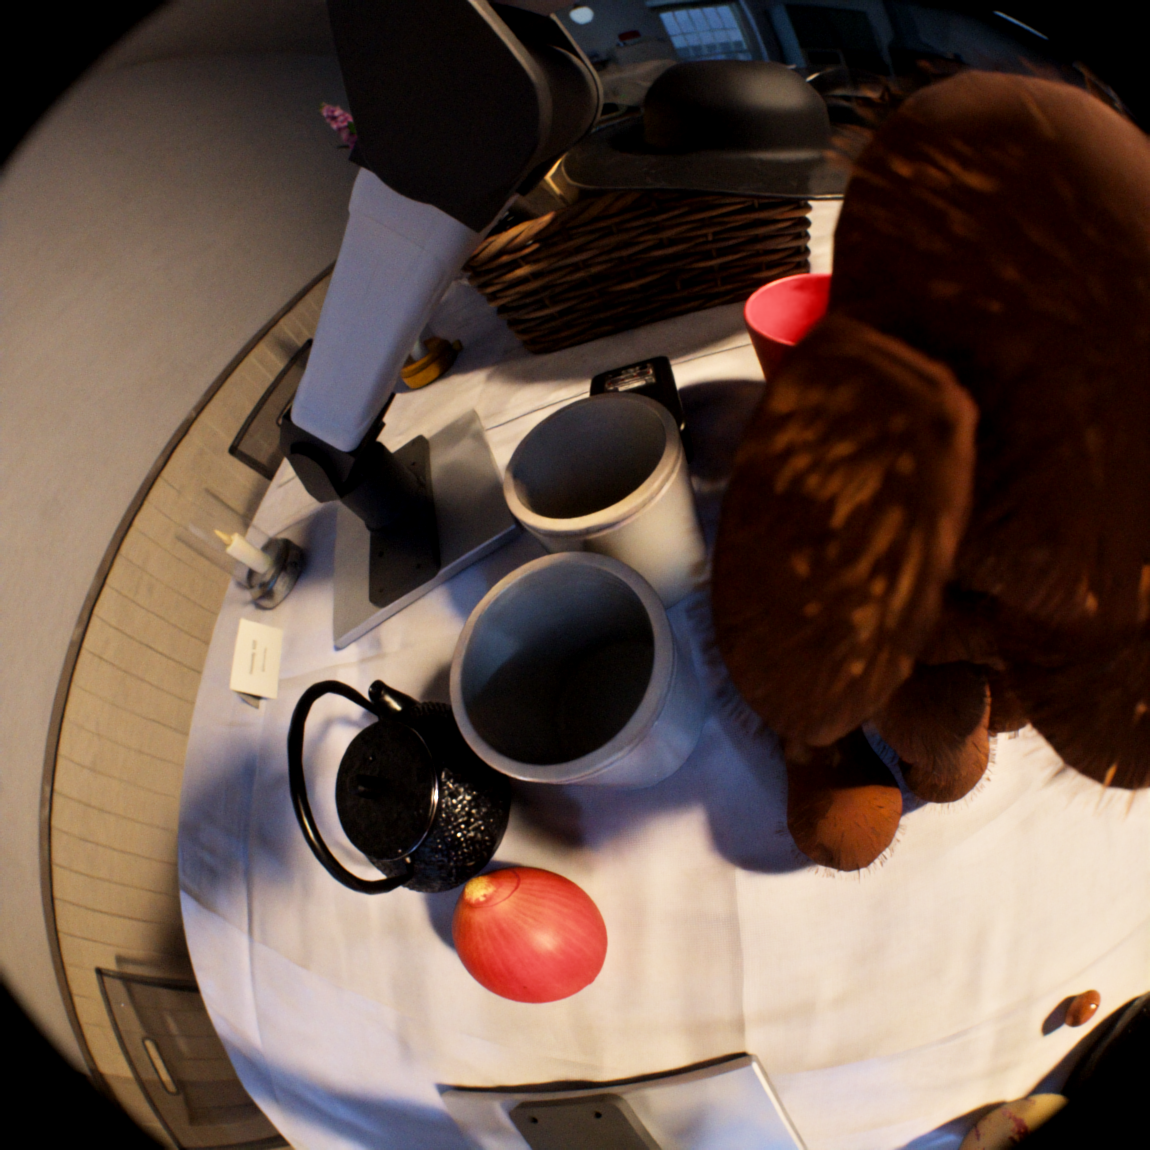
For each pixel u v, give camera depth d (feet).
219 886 0.897
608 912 0.604
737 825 0.612
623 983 0.522
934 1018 0.274
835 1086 0.267
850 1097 0.236
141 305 2.456
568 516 0.906
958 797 0.386
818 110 0.599
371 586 1.121
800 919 0.489
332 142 5.460
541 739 0.696
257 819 0.979
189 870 0.977
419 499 1.202
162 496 2.875
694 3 5.891
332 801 0.917
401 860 0.592
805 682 0.172
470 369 1.752
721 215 1.017
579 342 1.488
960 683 0.278
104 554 2.173
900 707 0.306
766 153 0.714
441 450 1.385
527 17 0.209
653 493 0.597
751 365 1.118
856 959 0.411
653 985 0.505
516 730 0.630
